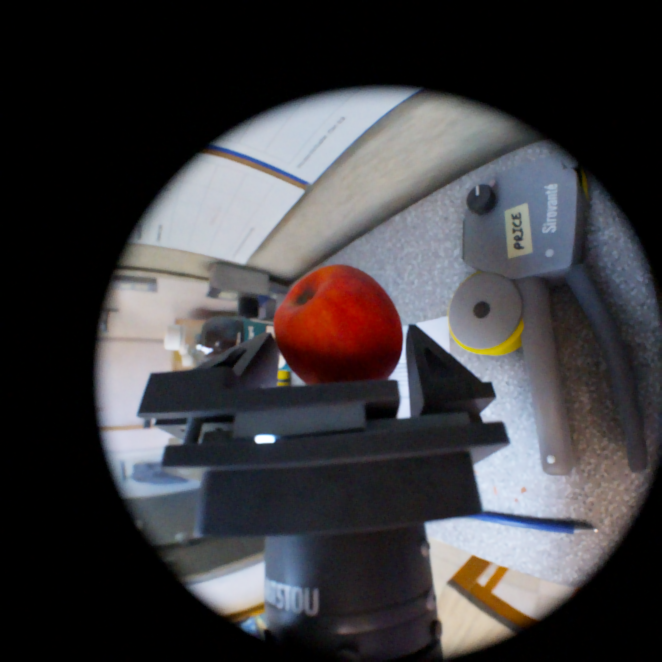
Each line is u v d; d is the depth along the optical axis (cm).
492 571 109.2
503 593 104.4
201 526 6.0
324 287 10.6
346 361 10.5
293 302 11.8
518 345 20.1
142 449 124.5
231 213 27.2
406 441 7.1
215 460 6.6
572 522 18.0
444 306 26.6
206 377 7.9
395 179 26.5
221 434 7.7
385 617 5.6
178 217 26.0
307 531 6.2
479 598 33.7
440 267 26.9
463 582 36.3
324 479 6.8
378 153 22.8
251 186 23.3
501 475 22.4
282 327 10.8
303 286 12.1
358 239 36.9
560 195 15.2
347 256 38.8
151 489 296.4
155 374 7.8
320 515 6.4
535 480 20.3
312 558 6.1
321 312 10.0
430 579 7.2
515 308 18.0
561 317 18.9
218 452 6.7
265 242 38.1
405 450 7.0
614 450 16.2
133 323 94.9
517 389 21.5
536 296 17.4
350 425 7.5
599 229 16.4
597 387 17.2
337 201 29.9
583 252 17.5
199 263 42.4
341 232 36.9
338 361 10.4
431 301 27.8
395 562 6.4
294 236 37.2
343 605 5.6
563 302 18.8
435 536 27.4
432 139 21.0
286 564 6.3
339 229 36.1
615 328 14.3
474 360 24.3
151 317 90.0
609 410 16.6
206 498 6.4
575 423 18.2
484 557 23.2
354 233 37.4
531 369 17.8
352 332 10.2
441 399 10.5
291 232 36.0
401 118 18.7
